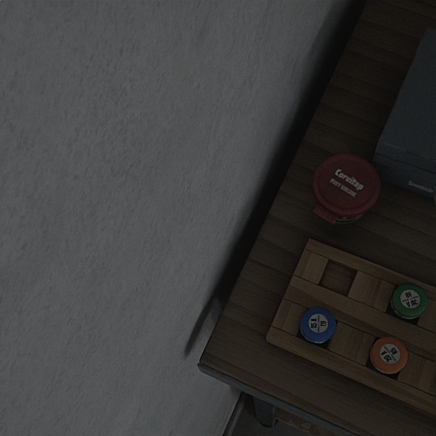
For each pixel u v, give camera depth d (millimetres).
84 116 298
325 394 667
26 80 245
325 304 680
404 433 648
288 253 724
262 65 560
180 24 361
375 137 767
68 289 355
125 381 532
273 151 752
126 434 604
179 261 548
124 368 515
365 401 661
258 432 1518
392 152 682
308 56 734
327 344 675
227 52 457
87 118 301
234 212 679
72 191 315
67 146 294
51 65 257
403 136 673
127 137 352
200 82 428
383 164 712
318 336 646
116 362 489
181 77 393
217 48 434
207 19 397
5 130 245
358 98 788
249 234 810
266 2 500
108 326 440
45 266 318
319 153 765
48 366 369
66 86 273
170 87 382
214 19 408
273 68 601
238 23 456
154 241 464
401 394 642
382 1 836
